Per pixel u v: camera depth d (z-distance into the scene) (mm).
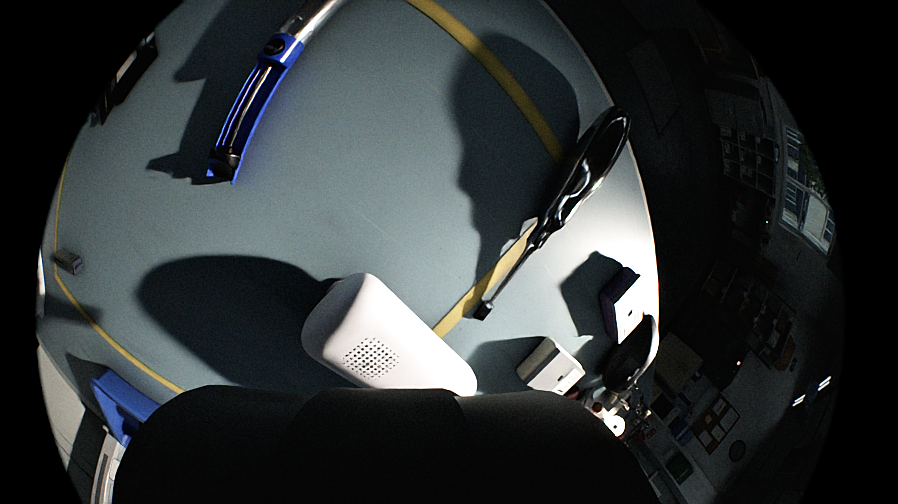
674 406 2069
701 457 1544
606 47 511
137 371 100
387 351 117
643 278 232
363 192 112
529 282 178
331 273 130
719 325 1765
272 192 95
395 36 66
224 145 63
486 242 149
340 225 118
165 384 120
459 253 148
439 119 100
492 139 113
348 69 72
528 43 77
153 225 68
